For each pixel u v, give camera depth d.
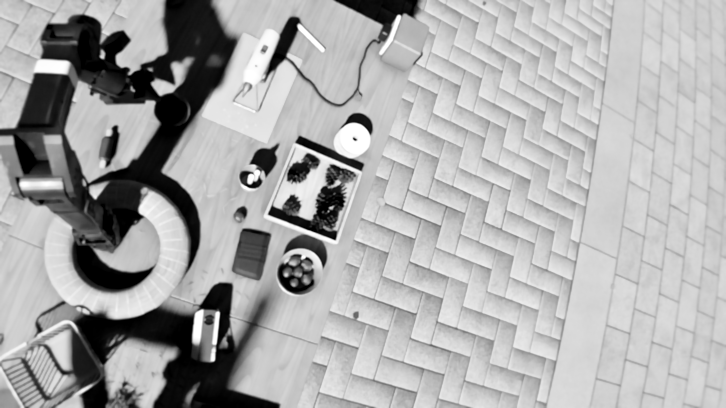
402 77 1.238
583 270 2.323
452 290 2.047
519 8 2.531
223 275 0.987
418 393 1.902
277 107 1.099
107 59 0.794
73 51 0.633
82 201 0.673
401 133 2.115
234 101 1.066
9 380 0.743
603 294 2.340
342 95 1.167
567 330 2.218
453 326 2.019
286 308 1.018
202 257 0.979
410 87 2.179
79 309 0.841
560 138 2.447
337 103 1.158
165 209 0.925
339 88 1.168
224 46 1.087
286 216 1.052
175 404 0.903
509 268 2.170
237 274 0.997
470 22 2.386
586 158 2.478
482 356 2.034
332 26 1.196
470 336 2.033
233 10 1.112
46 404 0.818
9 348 0.815
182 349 0.929
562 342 2.195
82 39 0.657
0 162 1.532
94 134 0.950
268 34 0.971
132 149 0.972
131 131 0.978
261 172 1.004
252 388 0.961
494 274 2.136
